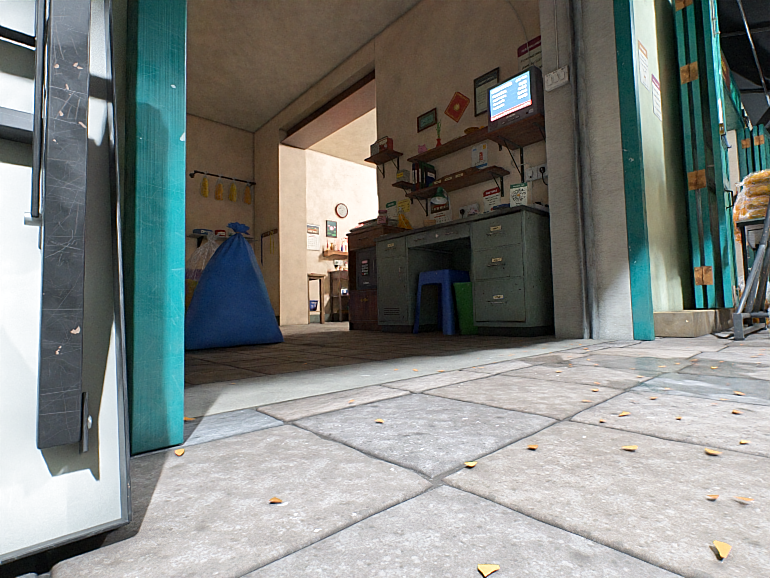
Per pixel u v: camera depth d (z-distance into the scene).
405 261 2.997
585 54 2.153
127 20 0.568
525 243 2.292
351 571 0.259
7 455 0.287
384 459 0.466
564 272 2.208
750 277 1.921
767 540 0.285
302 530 0.310
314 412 0.679
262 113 5.788
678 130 2.889
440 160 3.520
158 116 0.526
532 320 2.292
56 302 0.292
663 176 2.528
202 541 0.297
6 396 0.297
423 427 0.579
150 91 0.521
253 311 2.139
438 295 3.146
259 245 6.155
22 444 0.294
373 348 1.817
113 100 0.398
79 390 0.298
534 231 2.373
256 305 2.164
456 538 0.294
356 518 0.329
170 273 0.524
